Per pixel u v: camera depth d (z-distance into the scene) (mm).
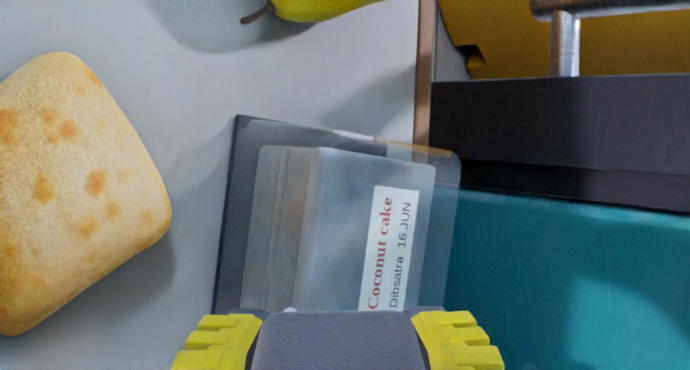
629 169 317
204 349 173
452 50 1618
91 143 219
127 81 261
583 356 337
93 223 220
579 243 340
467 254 403
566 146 346
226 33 284
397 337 95
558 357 350
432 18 349
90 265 225
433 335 177
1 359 241
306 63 308
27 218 206
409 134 346
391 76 336
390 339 95
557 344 351
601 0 365
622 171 333
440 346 171
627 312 317
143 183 234
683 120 293
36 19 239
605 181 341
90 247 222
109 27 255
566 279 347
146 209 235
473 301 399
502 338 381
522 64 1503
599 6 368
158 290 276
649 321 308
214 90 283
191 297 285
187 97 276
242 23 279
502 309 381
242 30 288
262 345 94
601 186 343
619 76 320
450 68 1618
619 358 320
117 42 257
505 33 1472
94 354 262
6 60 234
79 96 218
